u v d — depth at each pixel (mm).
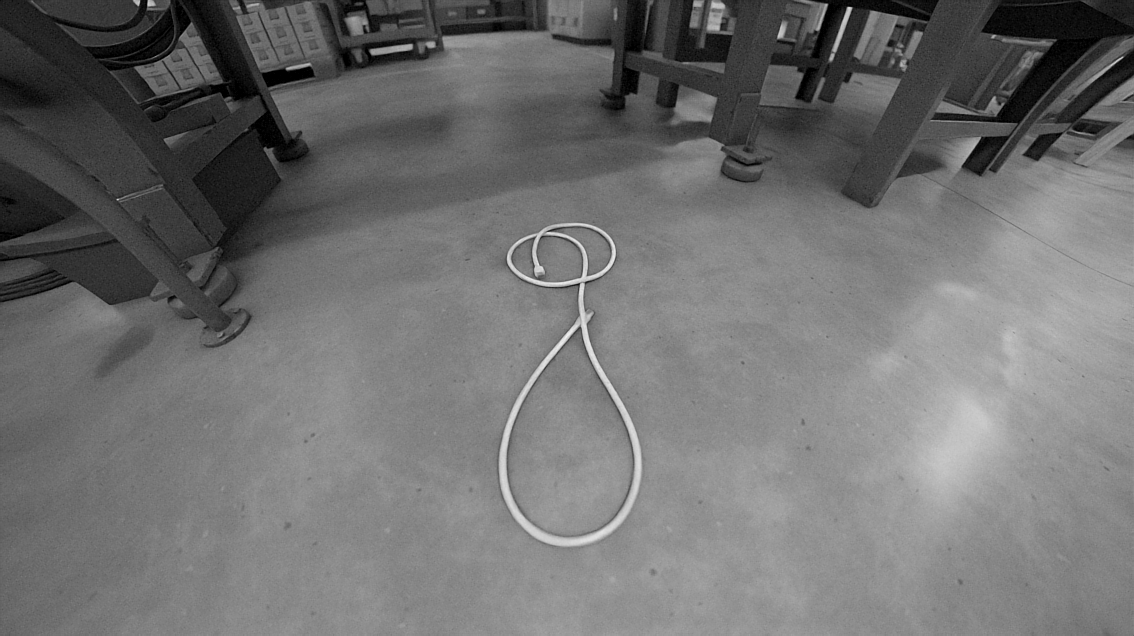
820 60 1331
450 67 1926
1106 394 341
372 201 646
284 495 262
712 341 404
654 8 2436
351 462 289
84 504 231
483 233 562
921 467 289
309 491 267
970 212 725
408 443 305
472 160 795
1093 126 2557
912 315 444
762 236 578
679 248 542
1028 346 403
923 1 825
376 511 261
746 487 283
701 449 309
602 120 1057
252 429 303
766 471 293
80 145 281
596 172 751
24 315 403
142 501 238
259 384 341
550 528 259
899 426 322
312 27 1682
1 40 231
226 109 522
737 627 211
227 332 383
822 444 310
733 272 501
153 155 331
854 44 1327
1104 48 707
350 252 520
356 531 248
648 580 234
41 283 452
